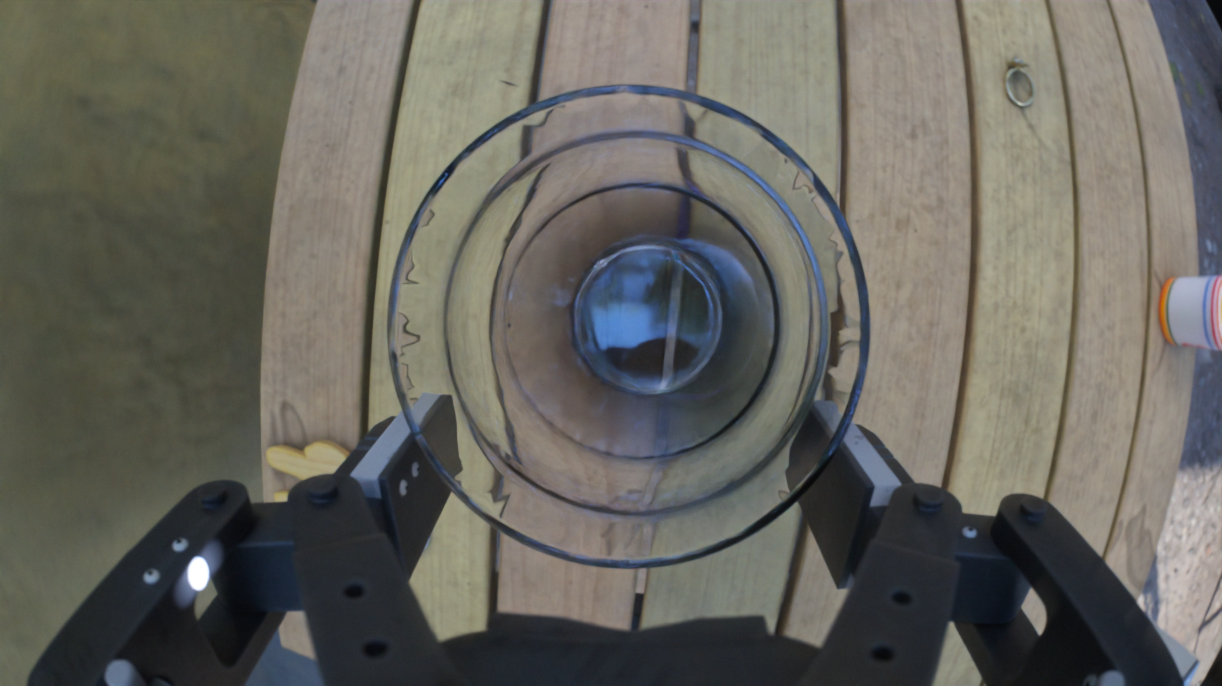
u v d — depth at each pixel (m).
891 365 0.231
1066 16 0.204
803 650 0.052
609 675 0.050
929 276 0.227
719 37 0.232
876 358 0.231
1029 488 0.223
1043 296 0.219
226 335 0.590
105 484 0.393
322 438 0.264
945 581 0.051
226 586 0.071
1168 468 0.207
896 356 0.230
